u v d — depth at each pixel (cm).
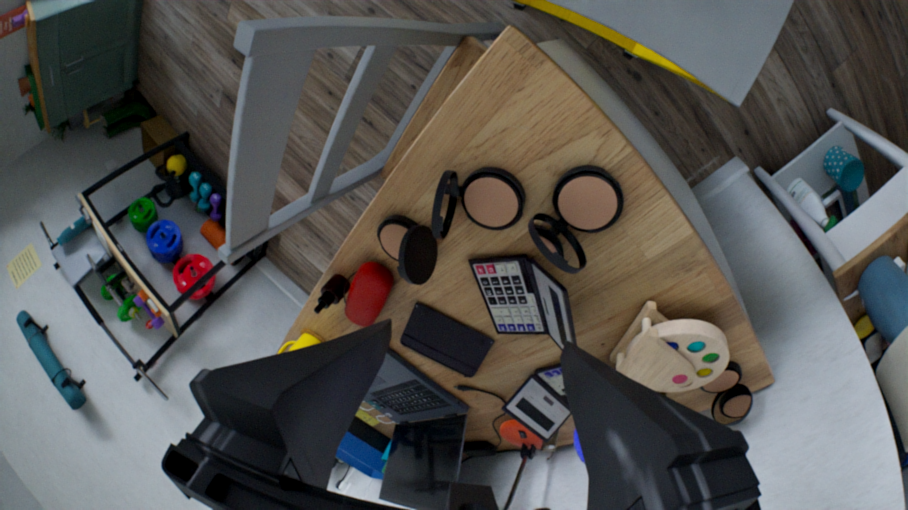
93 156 146.7
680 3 18.6
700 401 43.0
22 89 69.0
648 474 6.4
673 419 6.8
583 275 37.9
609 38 61.9
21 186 95.6
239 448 6.4
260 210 44.6
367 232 46.7
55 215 114.1
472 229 39.9
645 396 8.3
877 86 39.1
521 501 62.9
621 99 85.7
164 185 166.3
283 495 6.2
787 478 23.6
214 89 138.5
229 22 112.0
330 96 119.7
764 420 33.7
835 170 52.0
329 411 9.0
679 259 31.9
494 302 44.2
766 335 43.3
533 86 28.0
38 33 55.2
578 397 11.2
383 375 69.4
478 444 77.3
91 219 108.6
